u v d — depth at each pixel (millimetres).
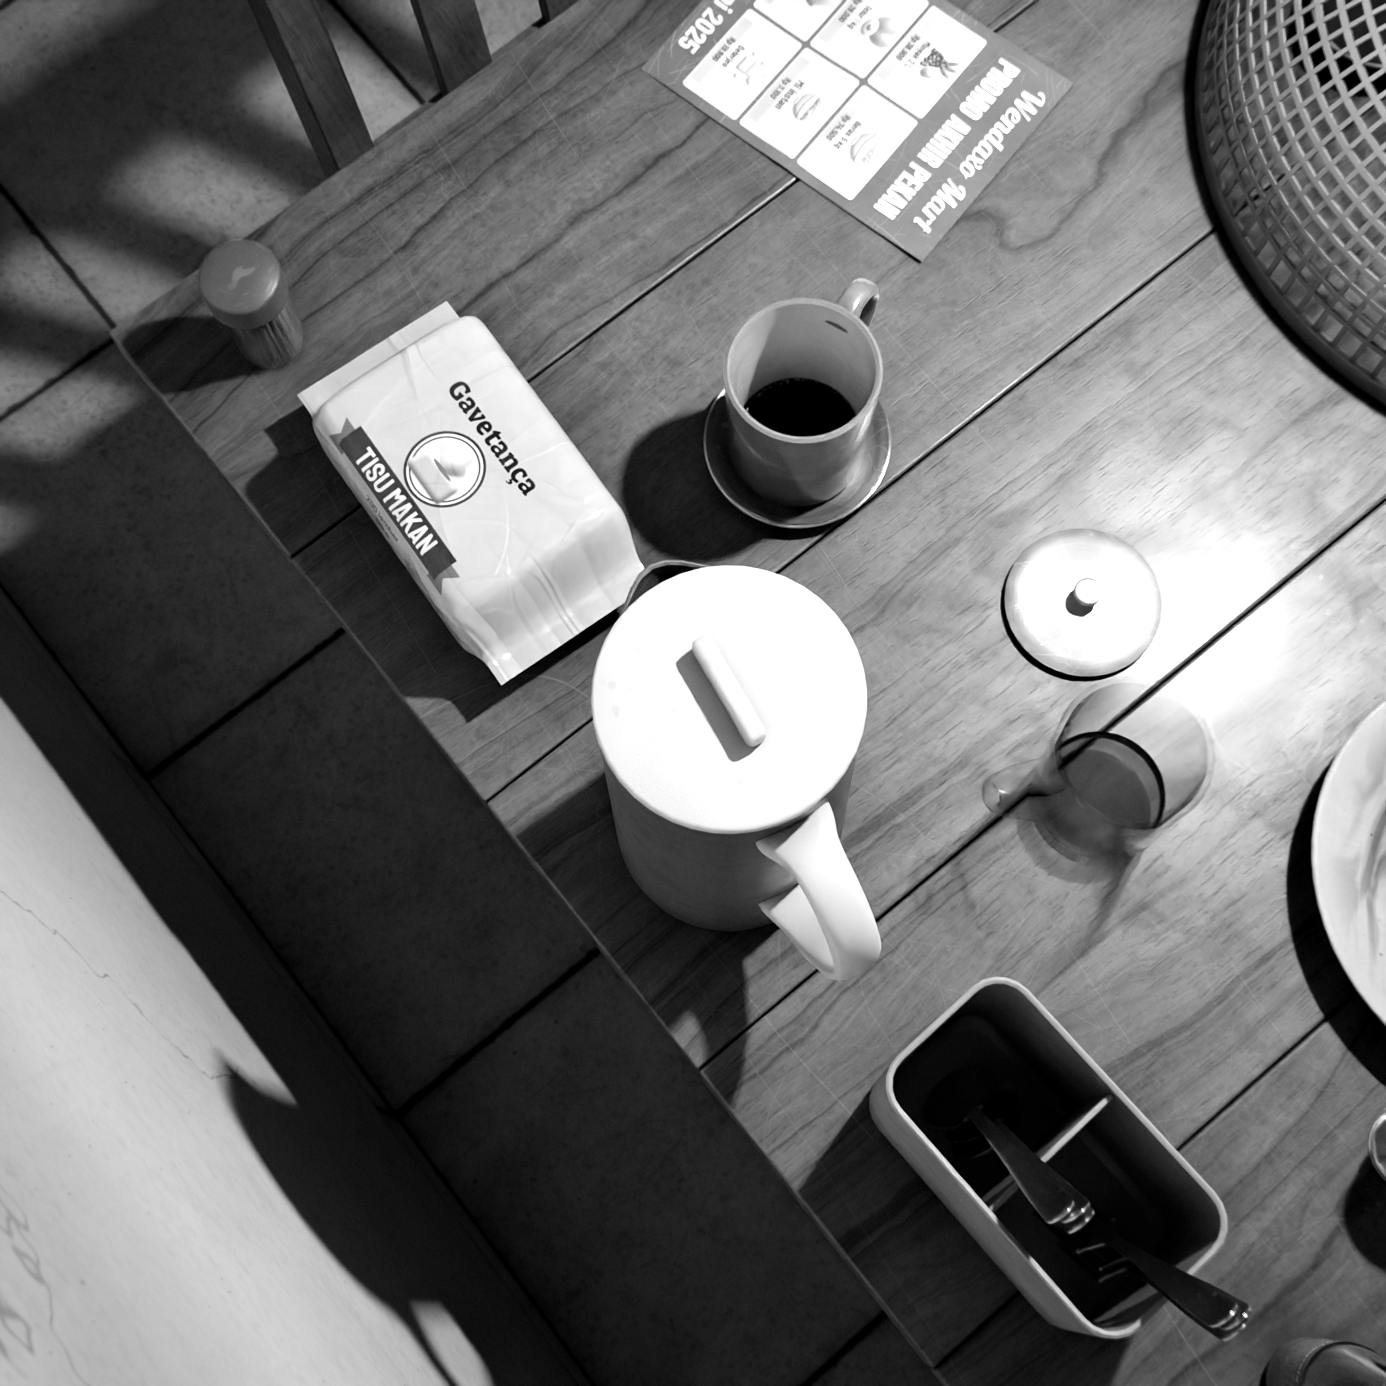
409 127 1129
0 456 1895
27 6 2048
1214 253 1091
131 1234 660
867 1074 961
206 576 1852
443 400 997
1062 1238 909
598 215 1109
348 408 997
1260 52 1128
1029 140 1115
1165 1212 926
